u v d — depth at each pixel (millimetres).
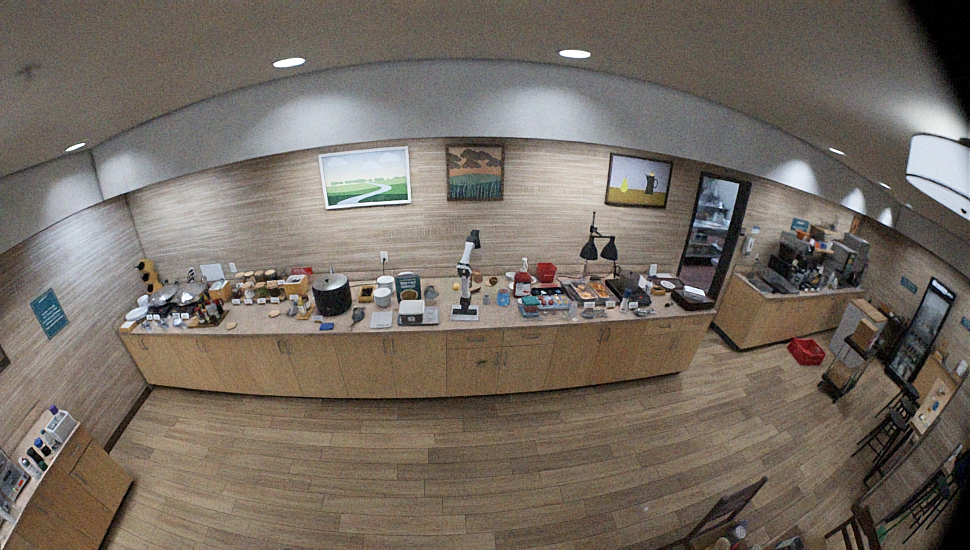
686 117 1476
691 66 849
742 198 2672
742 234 2856
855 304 2153
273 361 2690
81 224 2036
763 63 502
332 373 2749
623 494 1952
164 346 2643
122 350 2620
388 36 972
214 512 1902
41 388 1500
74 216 1933
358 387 2837
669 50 752
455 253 3097
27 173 960
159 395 2965
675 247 3007
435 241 3033
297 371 2746
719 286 3259
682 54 746
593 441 2433
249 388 2894
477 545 1795
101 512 1431
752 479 1672
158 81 813
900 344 1480
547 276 2984
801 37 251
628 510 1827
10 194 857
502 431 2645
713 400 2539
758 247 2936
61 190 1280
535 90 1497
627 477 2071
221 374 2807
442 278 3190
